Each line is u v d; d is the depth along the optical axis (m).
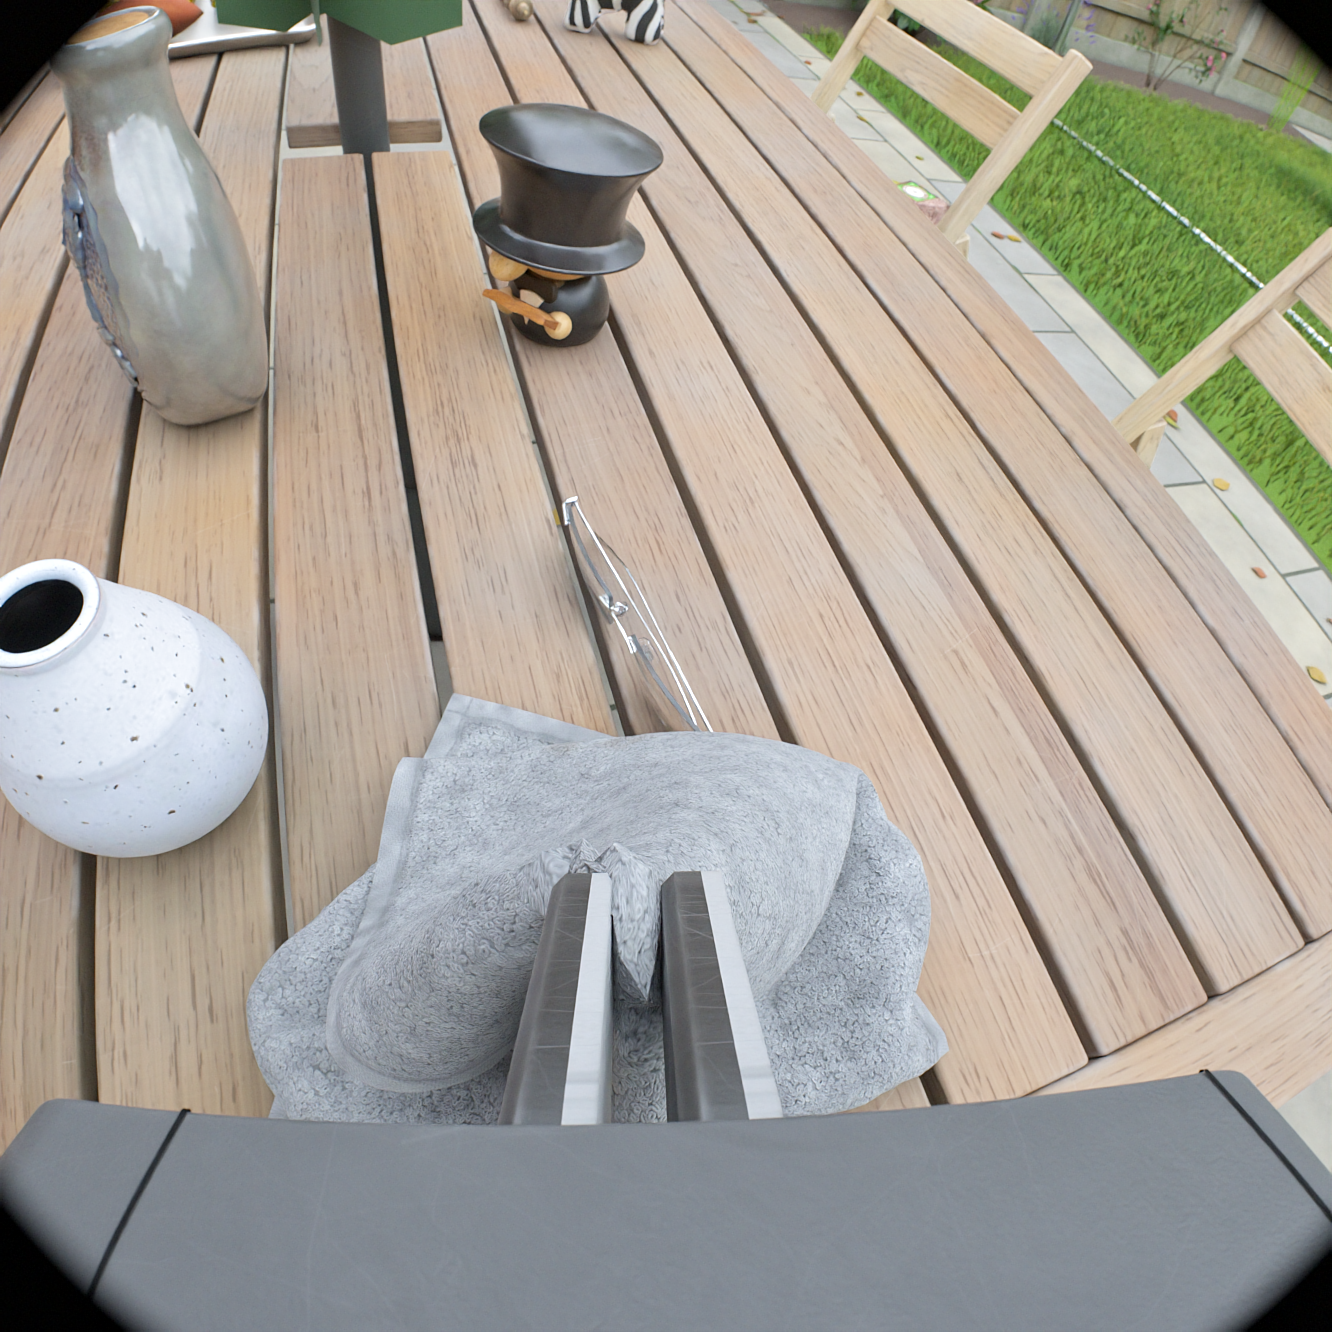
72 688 0.180
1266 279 2.648
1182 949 0.300
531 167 0.335
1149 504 0.449
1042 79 0.900
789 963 0.187
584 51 0.727
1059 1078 0.259
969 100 0.989
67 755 0.186
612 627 0.333
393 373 0.726
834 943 0.254
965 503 0.417
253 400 0.353
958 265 0.578
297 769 0.275
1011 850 0.305
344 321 0.420
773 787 0.207
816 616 0.355
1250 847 0.331
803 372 0.461
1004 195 2.537
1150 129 3.307
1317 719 0.375
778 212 0.575
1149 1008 0.276
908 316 0.520
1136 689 0.363
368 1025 0.154
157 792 0.205
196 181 0.279
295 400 0.379
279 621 0.308
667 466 0.397
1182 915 0.300
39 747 0.183
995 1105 0.051
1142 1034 0.271
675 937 0.096
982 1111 0.051
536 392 0.411
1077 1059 0.261
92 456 0.339
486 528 0.352
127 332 0.290
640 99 0.669
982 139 0.978
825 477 0.411
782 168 0.626
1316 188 3.409
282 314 0.416
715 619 0.345
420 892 0.216
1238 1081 0.052
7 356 0.367
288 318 0.415
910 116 2.802
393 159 0.536
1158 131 3.468
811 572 0.370
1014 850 0.305
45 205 0.453
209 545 0.322
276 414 0.372
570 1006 0.080
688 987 0.083
